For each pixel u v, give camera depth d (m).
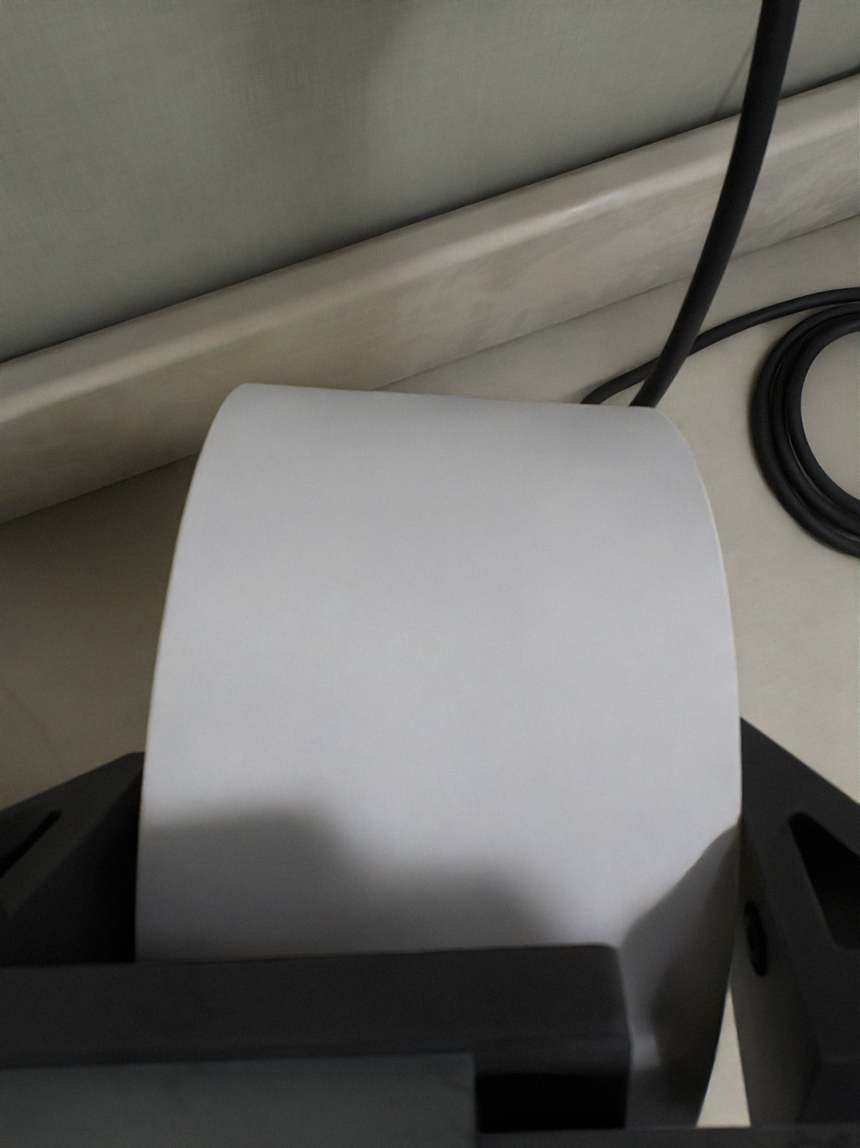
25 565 0.307
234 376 0.271
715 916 0.112
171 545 0.312
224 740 0.111
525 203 0.262
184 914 0.111
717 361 0.338
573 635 0.117
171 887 0.110
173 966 0.076
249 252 0.248
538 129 0.247
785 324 0.342
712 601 0.120
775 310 0.337
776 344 0.337
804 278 0.347
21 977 0.076
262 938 0.111
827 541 0.322
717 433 0.332
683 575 0.122
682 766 0.113
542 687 0.115
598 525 0.126
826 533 0.321
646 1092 0.118
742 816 0.112
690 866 0.112
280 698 0.113
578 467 0.134
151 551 0.311
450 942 0.112
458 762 0.112
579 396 0.331
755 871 0.108
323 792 0.111
